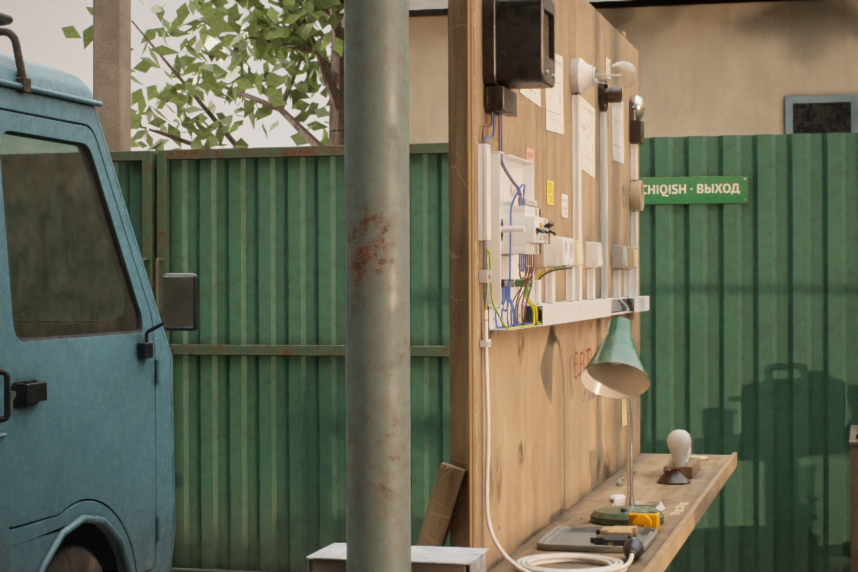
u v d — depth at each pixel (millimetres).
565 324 3622
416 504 6570
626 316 4541
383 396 1535
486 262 2839
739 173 6209
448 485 2940
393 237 1539
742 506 6217
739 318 6208
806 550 6142
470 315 2790
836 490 6115
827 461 6128
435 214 6567
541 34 2828
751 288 6208
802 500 6146
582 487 3831
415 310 6569
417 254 6567
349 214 1549
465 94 2953
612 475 4264
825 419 6138
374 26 1535
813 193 6151
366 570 1537
